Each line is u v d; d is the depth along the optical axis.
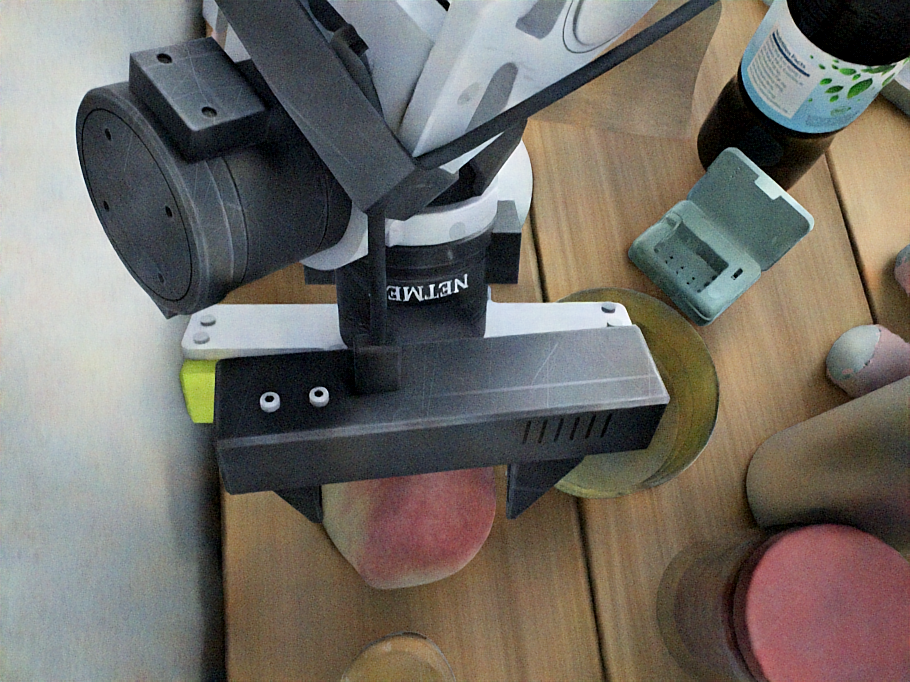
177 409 0.395
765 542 0.295
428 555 0.322
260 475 0.211
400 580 0.332
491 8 0.146
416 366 0.219
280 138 0.186
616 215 0.446
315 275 0.263
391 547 0.319
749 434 0.411
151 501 0.343
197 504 0.412
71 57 0.305
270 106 0.174
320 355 0.219
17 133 0.254
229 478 0.210
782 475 0.353
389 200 0.171
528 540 0.391
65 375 0.270
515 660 0.374
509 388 0.217
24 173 0.255
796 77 0.349
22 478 0.233
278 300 0.424
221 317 0.292
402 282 0.249
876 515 0.290
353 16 0.175
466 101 0.170
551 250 0.438
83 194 0.303
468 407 0.211
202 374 0.272
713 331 0.427
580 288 0.432
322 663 0.370
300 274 0.429
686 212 0.425
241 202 0.179
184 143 0.167
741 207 0.422
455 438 0.214
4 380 0.229
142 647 0.314
